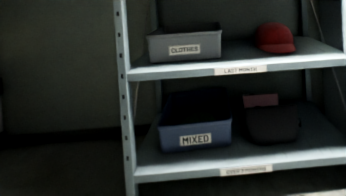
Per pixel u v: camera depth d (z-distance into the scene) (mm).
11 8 1024
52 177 825
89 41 1042
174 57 750
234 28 1072
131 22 1050
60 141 1038
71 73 1041
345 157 695
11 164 907
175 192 730
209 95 1021
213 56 759
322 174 768
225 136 766
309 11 1088
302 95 1093
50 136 1036
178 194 722
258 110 796
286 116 786
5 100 1029
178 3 1058
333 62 688
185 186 751
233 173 676
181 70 667
